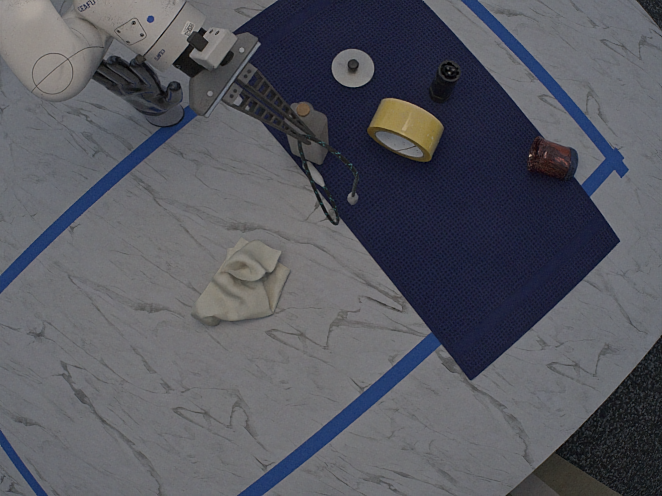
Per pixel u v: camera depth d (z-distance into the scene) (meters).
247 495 0.871
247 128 0.934
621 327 0.888
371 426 0.881
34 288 0.913
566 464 1.218
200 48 0.518
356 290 0.904
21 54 0.472
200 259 0.913
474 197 0.913
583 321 0.891
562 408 0.876
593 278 0.898
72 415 0.889
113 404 0.890
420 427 0.879
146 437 0.884
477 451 0.872
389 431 0.879
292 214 0.918
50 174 0.934
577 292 0.896
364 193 0.917
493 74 0.938
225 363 0.895
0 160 0.939
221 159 0.930
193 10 0.557
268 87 0.631
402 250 0.907
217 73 0.594
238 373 0.893
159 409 0.889
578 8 0.951
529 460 0.868
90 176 0.932
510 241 0.905
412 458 0.874
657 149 0.920
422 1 0.952
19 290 0.913
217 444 0.881
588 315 0.892
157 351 0.899
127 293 0.909
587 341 0.887
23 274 0.916
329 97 0.935
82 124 0.942
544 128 0.926
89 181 0.931
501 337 0.889
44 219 0.925
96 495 0.873
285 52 0.945
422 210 0.913
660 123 0.925
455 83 0.851
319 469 0.875
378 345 0.894
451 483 0.867
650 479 1.525
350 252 0.910
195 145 0.933
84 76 0.511
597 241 0.902
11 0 0.446
